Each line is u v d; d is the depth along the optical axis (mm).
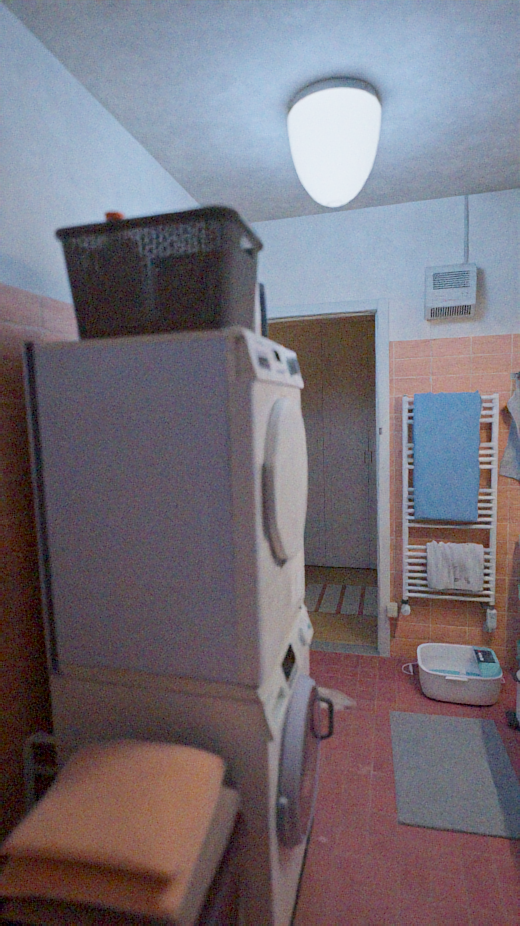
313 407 4575
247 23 1413
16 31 1365
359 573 4515
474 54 1568
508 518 2767
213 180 2386
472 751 2165
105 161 1792
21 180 1384
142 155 2058
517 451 2701
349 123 1676
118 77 1625
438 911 1494
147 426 1187
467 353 2726
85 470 1241
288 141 2055
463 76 1674
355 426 4497
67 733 1349
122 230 1120
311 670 2888
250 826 1236
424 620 2945
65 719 1345
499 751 2159
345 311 2855
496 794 1923
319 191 1805
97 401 1211
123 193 1912
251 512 1145
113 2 1324
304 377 4565
